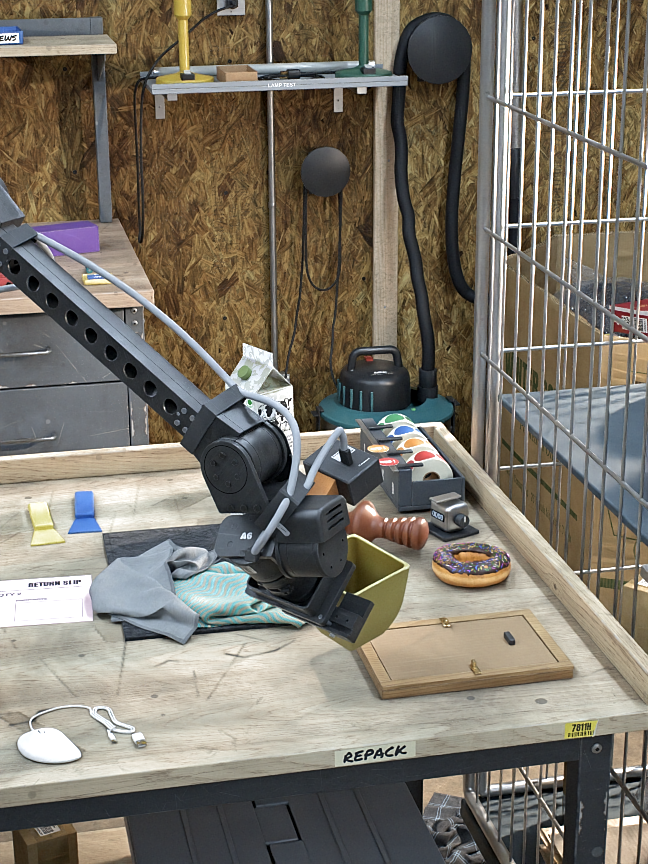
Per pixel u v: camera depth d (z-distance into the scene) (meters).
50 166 4.125
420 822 2.193
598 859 1.950
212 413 1.566
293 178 4.270
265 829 2.180
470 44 4.149
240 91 3.889
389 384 4.150
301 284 4.328
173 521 2.368
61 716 1.833
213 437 1.574
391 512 2.396
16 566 2.221
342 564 1.578
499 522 2.331
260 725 1.812
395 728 1.804
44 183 4.135
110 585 2.107
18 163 4.105
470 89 4.297
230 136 4.199
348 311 4.421
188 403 1.579
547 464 2.686
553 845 2.433
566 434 2.233
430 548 2.271
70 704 1.859
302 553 1.548
